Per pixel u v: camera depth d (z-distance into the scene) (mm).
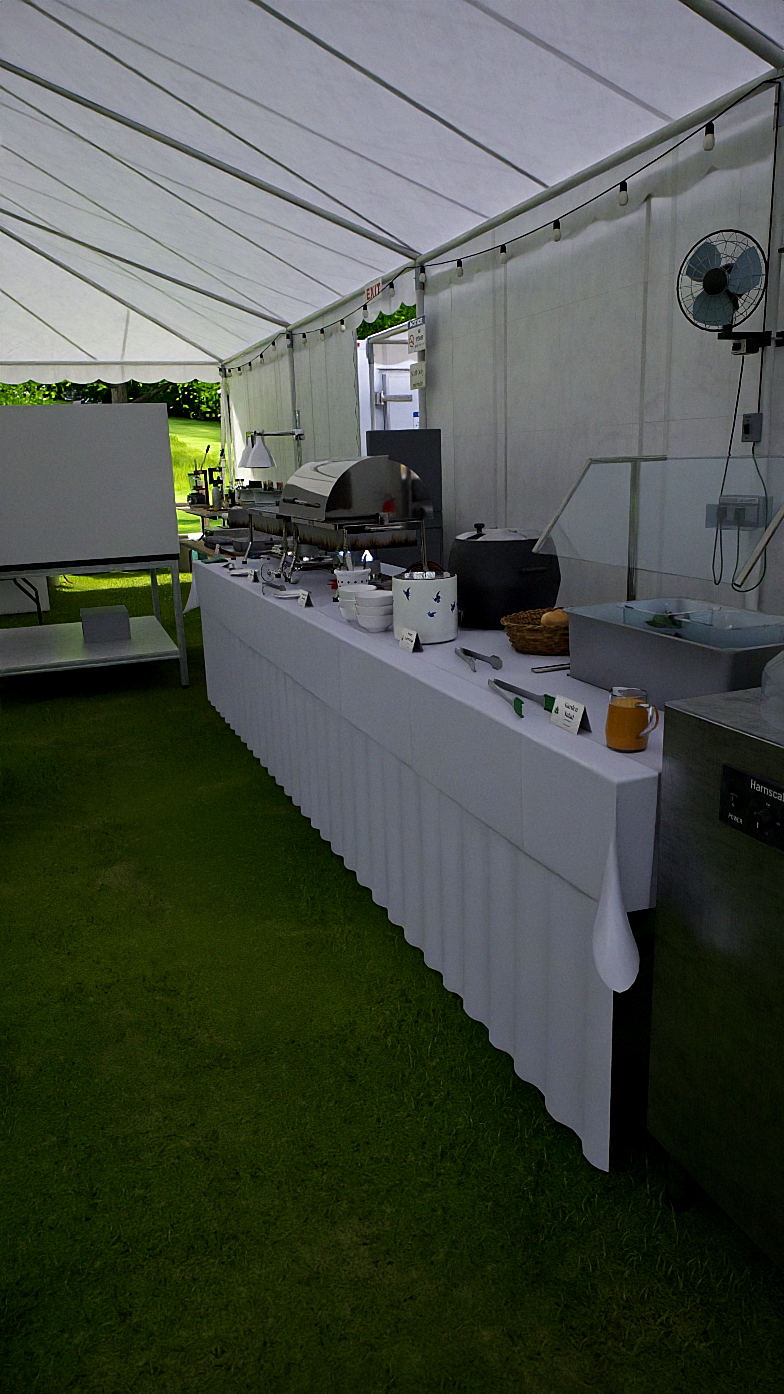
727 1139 1335
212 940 2448
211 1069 1928
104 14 3990
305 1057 1955
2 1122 1794
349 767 2698
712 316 3122
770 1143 1250
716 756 1254
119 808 3417
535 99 3667
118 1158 1681
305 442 8638
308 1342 1324
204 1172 1649
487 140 4097
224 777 3710
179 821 3271
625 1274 1414
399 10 3344
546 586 2507
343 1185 1607
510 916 1823
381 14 3397
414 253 5729
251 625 3581
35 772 3858
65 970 2329
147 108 4807
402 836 2313
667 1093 1462
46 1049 2015
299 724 3145
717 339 3519
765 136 3176
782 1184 1238
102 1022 2093
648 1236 1481
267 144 4829
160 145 5219
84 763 3951
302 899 2650
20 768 3917
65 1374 1291
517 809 1685
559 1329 1330
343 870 2834
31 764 3964
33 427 4613
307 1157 1675
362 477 3122
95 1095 1861
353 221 5544
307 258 6455
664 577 3983
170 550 4980
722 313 3104
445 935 2122
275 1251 1479
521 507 5056
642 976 2208
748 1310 1348
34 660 4984
